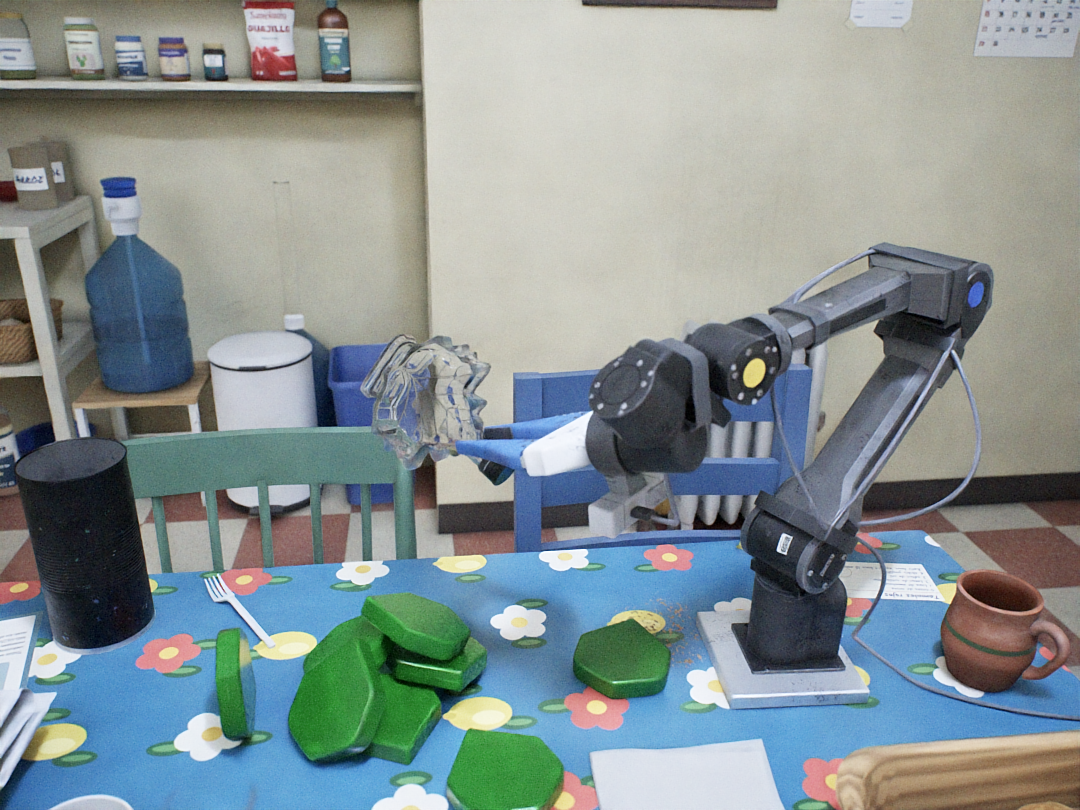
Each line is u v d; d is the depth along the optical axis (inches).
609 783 29.59
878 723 32.71
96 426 123.84
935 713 33.25
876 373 34.29
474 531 103.04
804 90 88.96
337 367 113.68
